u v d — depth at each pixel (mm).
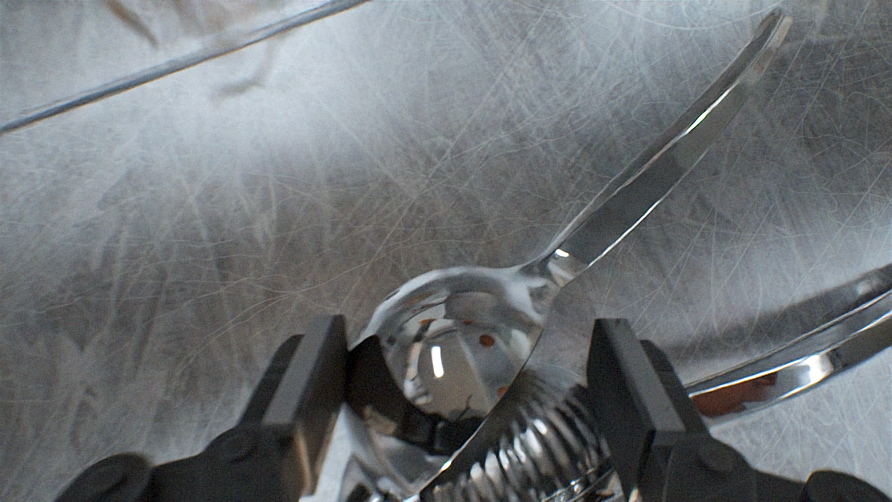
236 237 175
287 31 179
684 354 166
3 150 181
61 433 175
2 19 184
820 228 166
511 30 174
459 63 175
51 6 183
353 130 175
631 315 167
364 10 177
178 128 179
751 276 166
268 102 177
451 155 173
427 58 175
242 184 176
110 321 176
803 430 163
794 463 162
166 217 177
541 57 173
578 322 168
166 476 82
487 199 172
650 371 98
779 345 164
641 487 92
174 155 178
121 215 178
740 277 166
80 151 180
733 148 168
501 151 172
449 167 173
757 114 169
